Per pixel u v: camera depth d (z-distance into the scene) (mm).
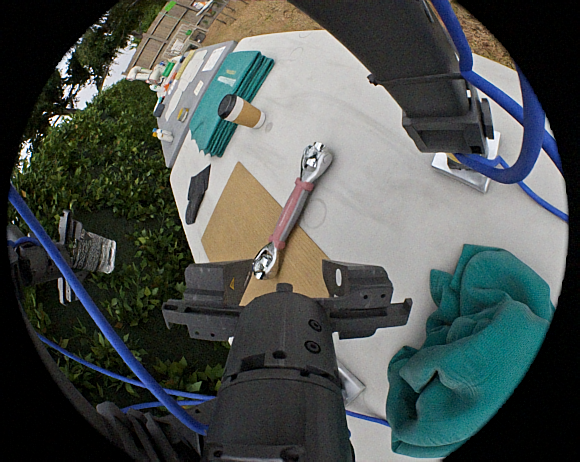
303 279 414
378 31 84
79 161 1096
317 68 481
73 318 538
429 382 164
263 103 610
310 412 69
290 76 548
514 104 58
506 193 206
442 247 264
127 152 1601
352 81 404
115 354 483
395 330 287
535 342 85
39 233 91
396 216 317
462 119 124
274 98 577
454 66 95
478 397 95
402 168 319
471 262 204
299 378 84
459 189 255
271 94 591
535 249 168
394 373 239
